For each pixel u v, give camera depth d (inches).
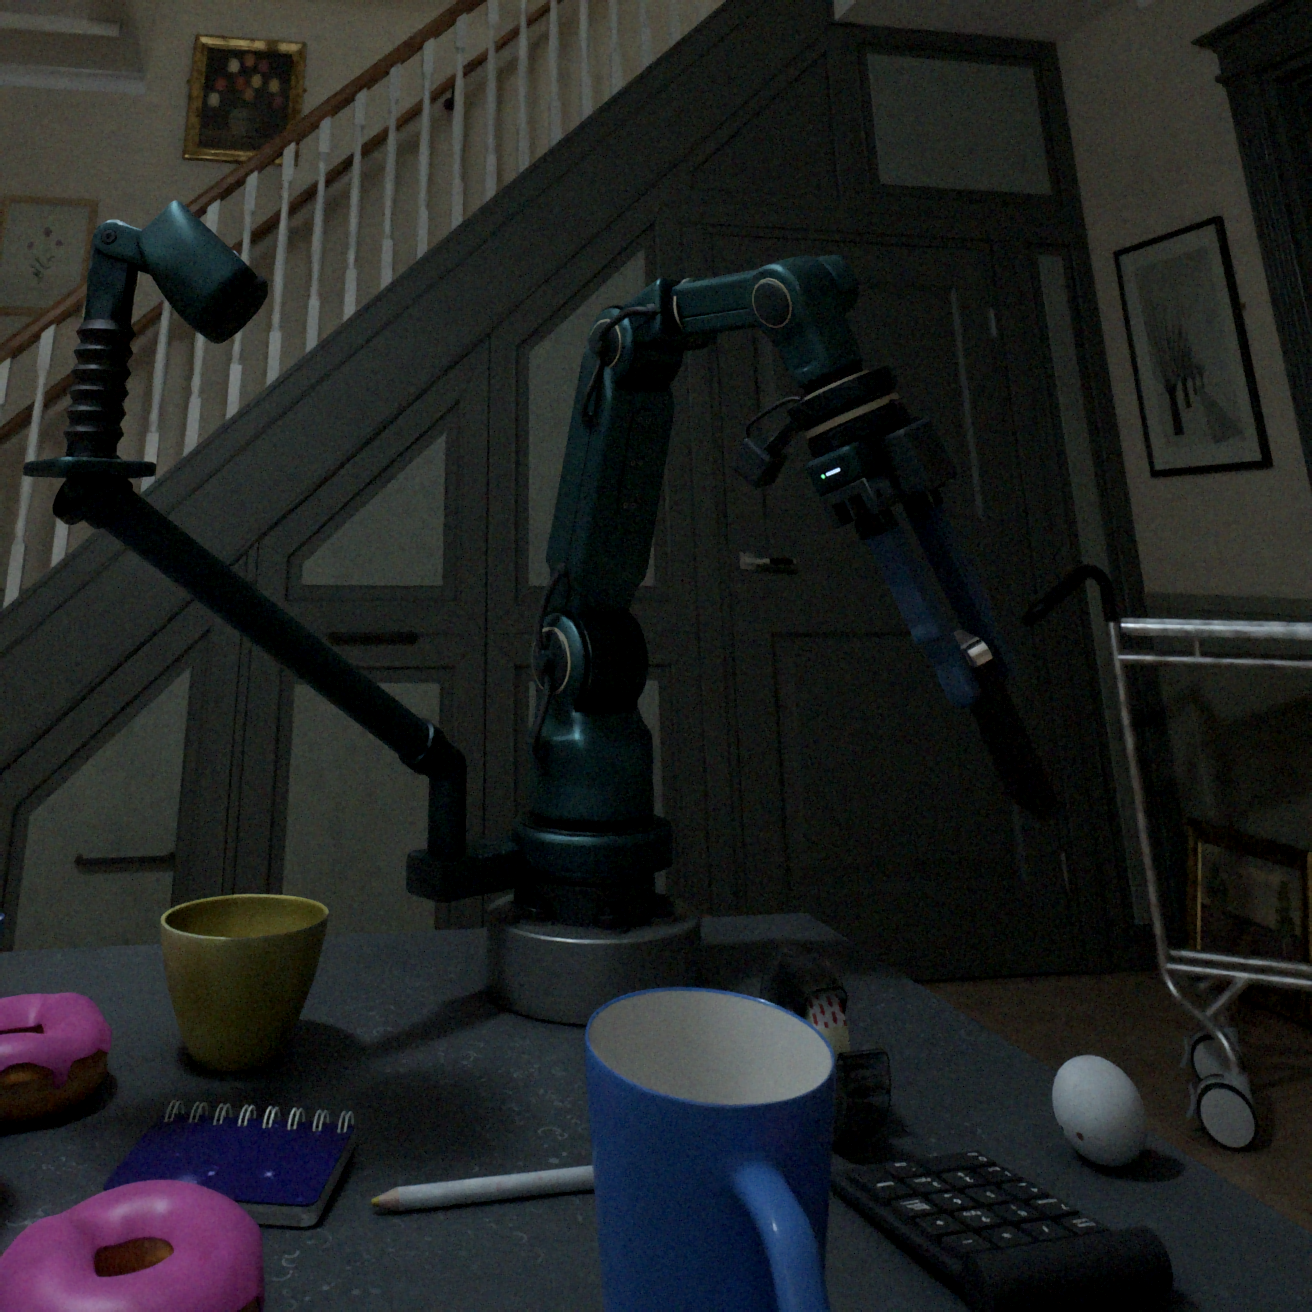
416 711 132.14
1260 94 139.78
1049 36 176.57
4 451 172.00
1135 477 155.93
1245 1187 90.10
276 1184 22.44
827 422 29.58
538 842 33.65
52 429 174.19
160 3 199.04
